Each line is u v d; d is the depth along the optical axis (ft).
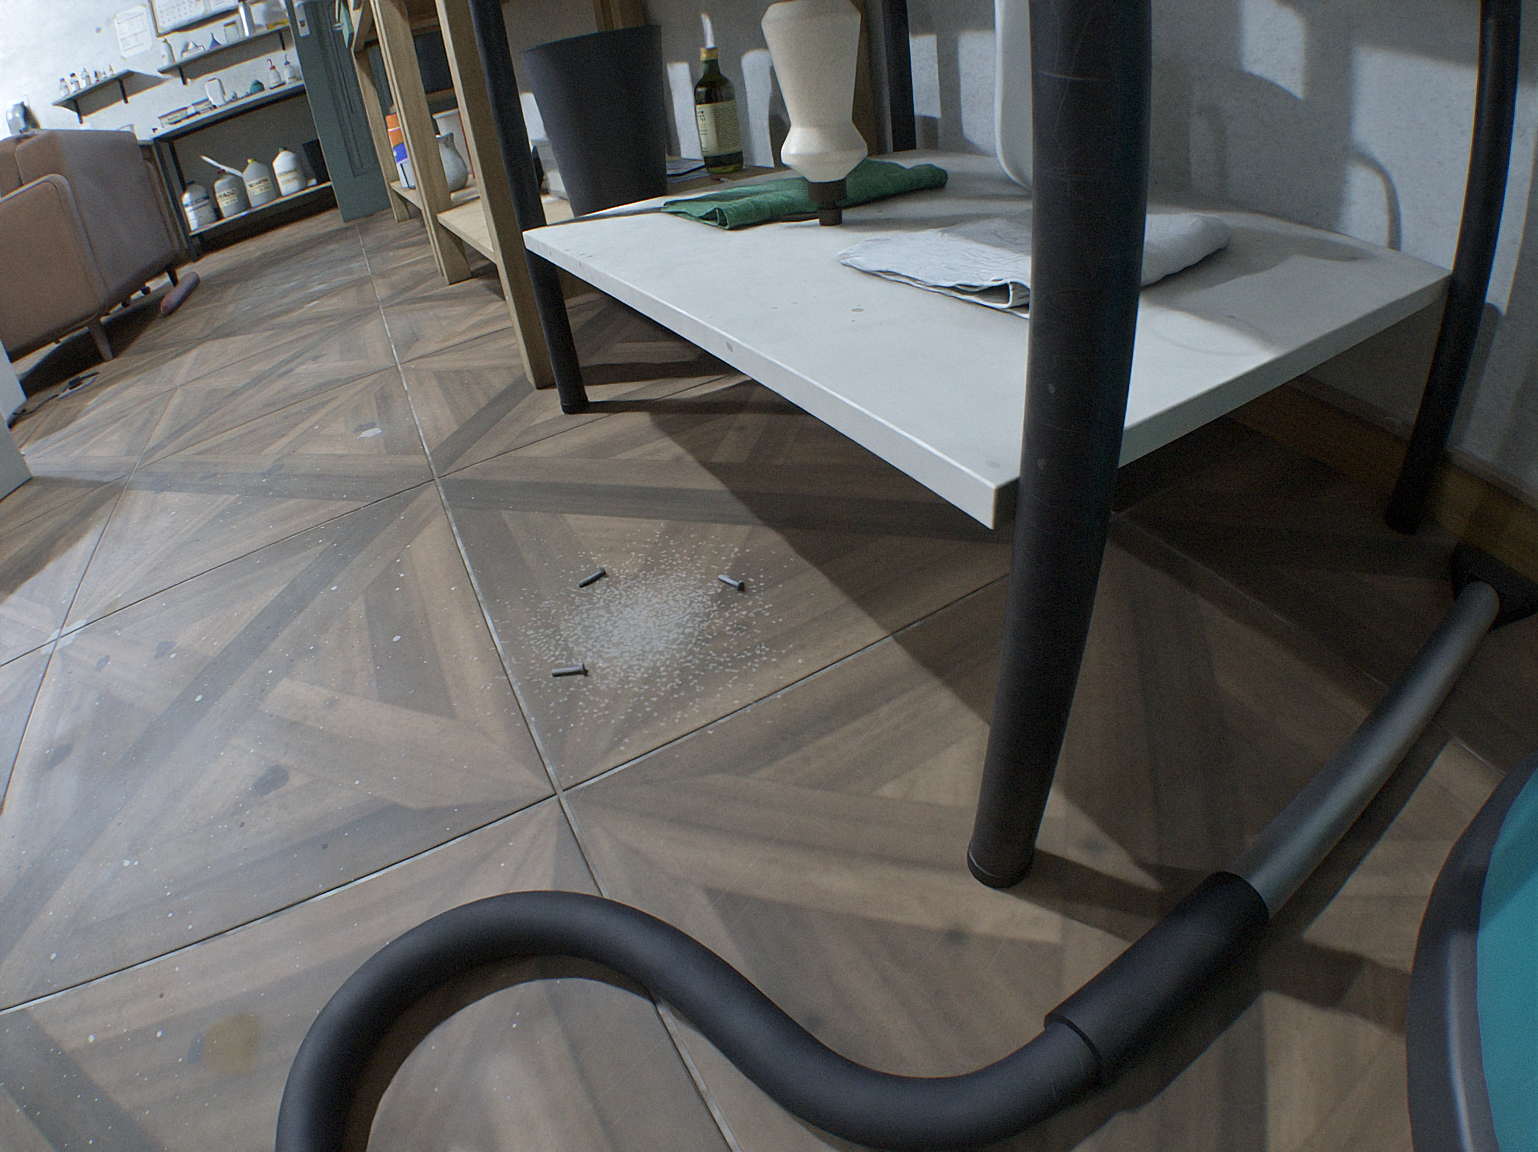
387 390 3.513
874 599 1.798
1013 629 0.873
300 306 5.747
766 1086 0.899
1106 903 1.096
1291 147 1.708
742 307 1.412
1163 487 2.005
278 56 12.128
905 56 2.764
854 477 2.252
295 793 1.512
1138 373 0.999
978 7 2.491
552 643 1.825
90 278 5.563
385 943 1.203
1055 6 0.486
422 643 1.888
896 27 2.691
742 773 1.439
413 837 1.394
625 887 1.264
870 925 1.147
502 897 1.164
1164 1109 0.813
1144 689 1.442
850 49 1.595
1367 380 1.785
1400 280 1.285
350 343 4.387
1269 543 1.738
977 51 2.610
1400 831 1.039
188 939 1.210
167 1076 0.970
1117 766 1.307
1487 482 1.487
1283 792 1.176
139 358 5.756
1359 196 1.583
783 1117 0.916
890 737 1.458
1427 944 0.705
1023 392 0.986
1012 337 1.147
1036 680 0.880
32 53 9.404
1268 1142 0.724
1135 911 1.073
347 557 2.290
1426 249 1.462
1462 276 1.270
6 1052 0.950
